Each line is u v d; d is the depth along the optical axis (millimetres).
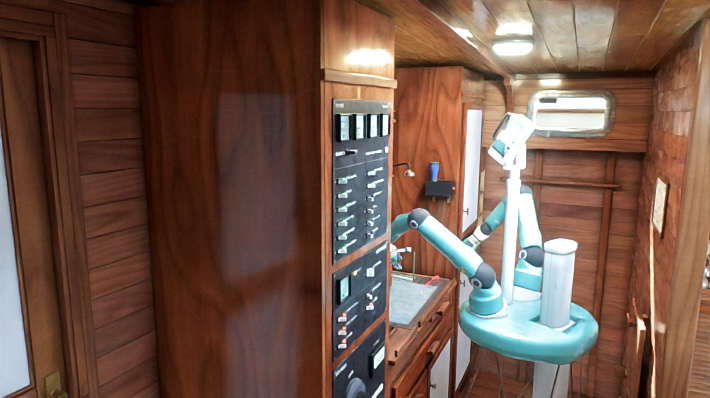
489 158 3311
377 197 1607
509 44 1908
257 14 1263
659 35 1788
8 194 1198
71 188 1296
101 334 1426
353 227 1454
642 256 2565
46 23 1204
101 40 1353
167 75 1421
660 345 1852
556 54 2250
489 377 3347
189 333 1543
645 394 2097
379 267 1672
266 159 1320
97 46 1344
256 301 1409
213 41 1335
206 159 1407
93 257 1383
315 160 1257
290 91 1257
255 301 1411
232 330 1465
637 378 2077
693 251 1621
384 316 1764
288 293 1357
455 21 1596
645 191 2671
